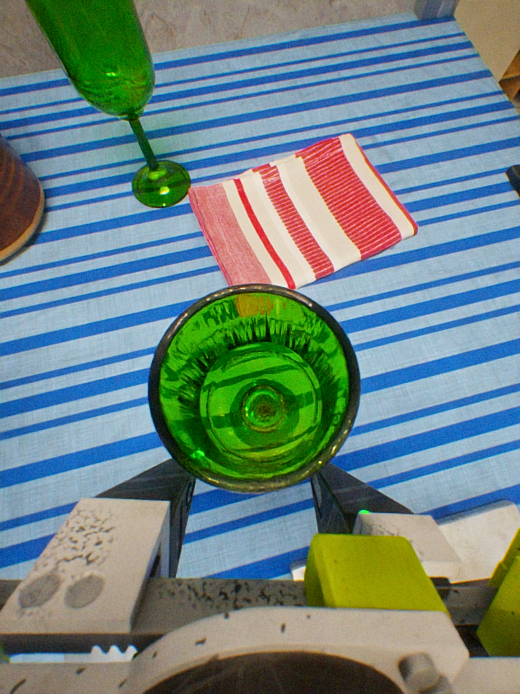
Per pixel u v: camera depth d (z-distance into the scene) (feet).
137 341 1.031
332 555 0.193
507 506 0.847
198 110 1.345
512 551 0.263
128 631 0.176
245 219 1.145
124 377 0.995
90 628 0.173
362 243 1.090
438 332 1.044
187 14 1.356
